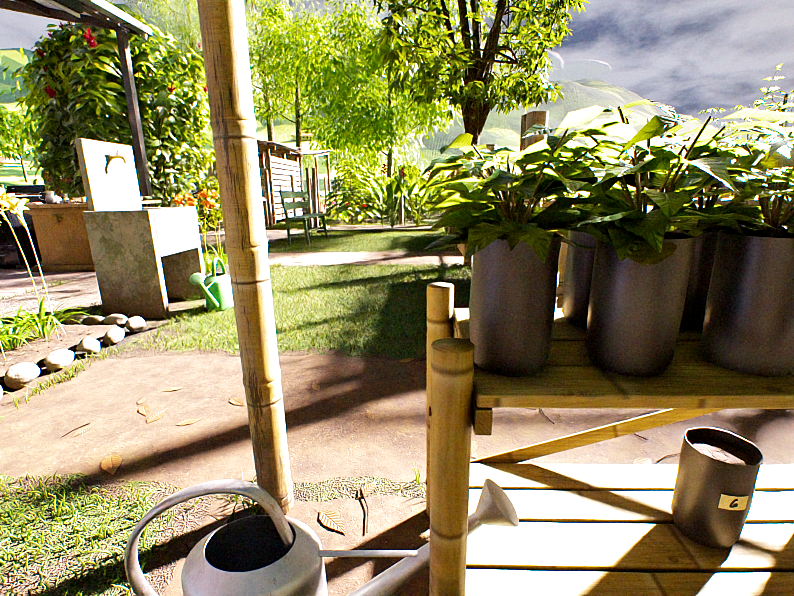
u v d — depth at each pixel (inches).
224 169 32.25
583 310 30.16
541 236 18.84
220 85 30.62
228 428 57.16
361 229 331.66
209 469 48.63
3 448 52.74
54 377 72.74
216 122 31.30
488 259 21.73
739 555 29.64
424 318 105.85
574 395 20.93
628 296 21.61
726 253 22.69
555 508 34.72
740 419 57.02
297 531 27.60
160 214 106.55
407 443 53.24
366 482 46.27
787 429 54.31
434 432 22.24
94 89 228.01
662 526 32.51
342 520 40.82
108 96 235.27
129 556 26.08
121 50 213.84
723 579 27.83
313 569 26.05
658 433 54.26
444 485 22.62
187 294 129.18
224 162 32.10
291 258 206.03
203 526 40.24
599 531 32.22
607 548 30.65
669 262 20.64
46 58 237.66
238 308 35.47
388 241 270.64
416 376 72.55
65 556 36.75
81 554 36.98
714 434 32.40
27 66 240.24
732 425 55.63
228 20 29.72
